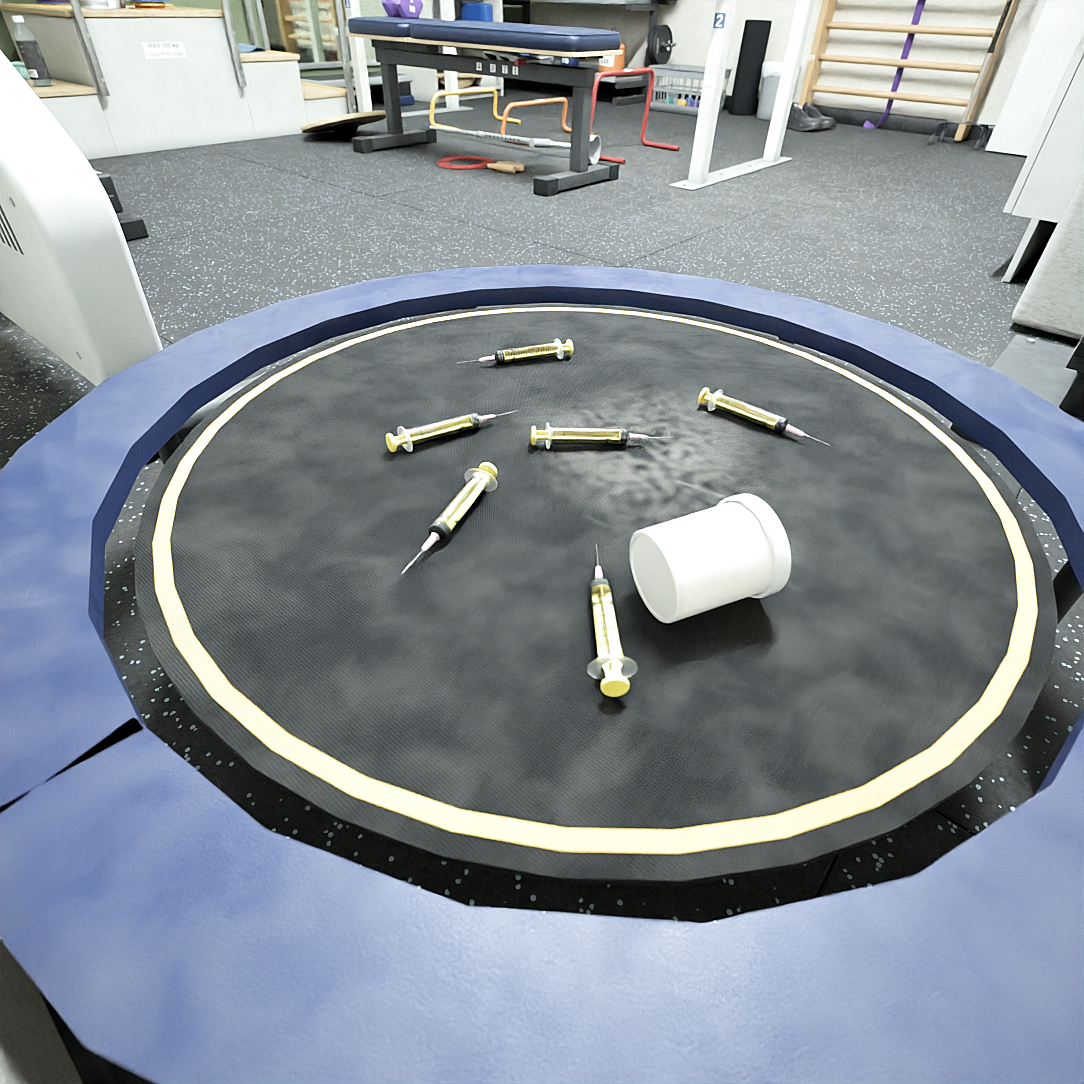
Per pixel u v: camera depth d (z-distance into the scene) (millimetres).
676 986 269
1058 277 1297
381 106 3814
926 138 3376
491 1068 248
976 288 1595
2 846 306
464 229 1885
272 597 458
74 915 285
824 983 272
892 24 3301
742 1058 252
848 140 3270
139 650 671
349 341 791
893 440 643
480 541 510
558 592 468
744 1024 260
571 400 691
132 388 654
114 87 2458
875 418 676
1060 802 336
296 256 1661
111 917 284
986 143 3297
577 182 2290
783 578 429
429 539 493
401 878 505
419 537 512
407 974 271
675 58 4129
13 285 914
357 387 702
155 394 646
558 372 741
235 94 2773
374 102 3940
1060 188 1483
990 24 3124
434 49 2479
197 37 2585
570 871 320
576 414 668
